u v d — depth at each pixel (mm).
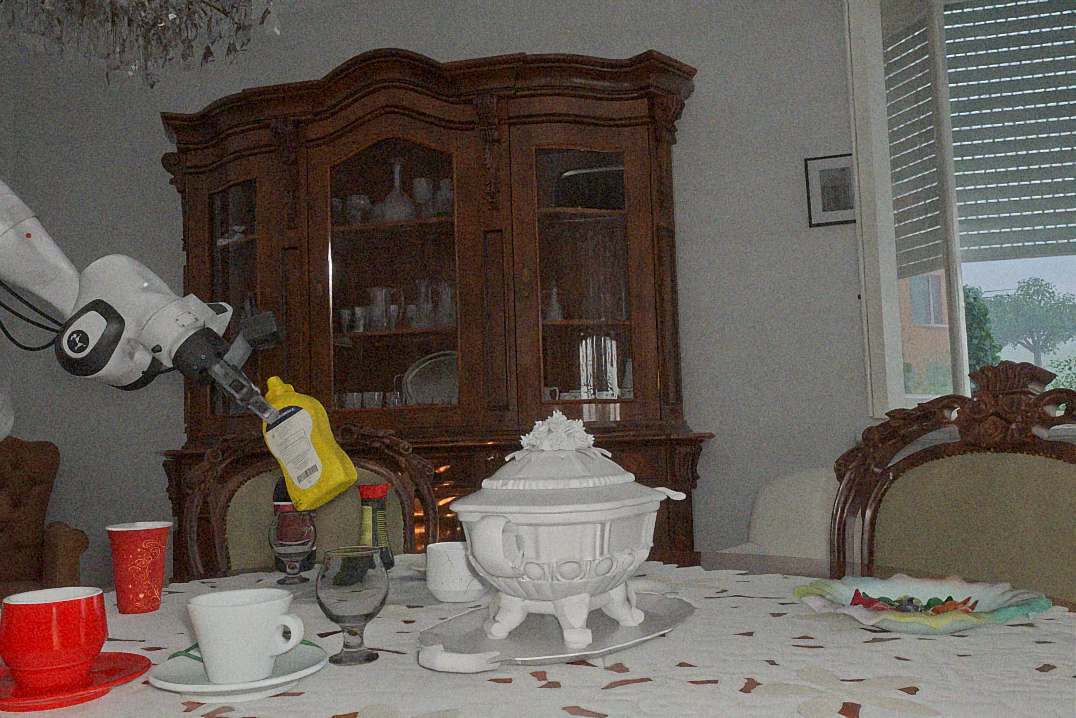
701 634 941
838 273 3648
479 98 3439
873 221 2889
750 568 1374
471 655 780
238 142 3810
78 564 3645
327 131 3690
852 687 734
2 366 4474
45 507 4072
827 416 3621
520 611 930
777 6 3776
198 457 3811
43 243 1349
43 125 4578
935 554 1381
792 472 3070
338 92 3664
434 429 3497
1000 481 1337
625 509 901
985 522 1332
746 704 699
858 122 2933
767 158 3743
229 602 835
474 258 3512
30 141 4589
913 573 1280
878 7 3040
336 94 3666
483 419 3450
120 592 1164
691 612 973
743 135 3772
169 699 766
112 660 845
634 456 3399
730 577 1292
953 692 712
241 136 3802
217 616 760
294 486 1251
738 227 3751
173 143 4165
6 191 1339
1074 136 3634
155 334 1274
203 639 771
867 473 1530
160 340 1273
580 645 875
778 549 3005
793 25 3756
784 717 665
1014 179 3673
